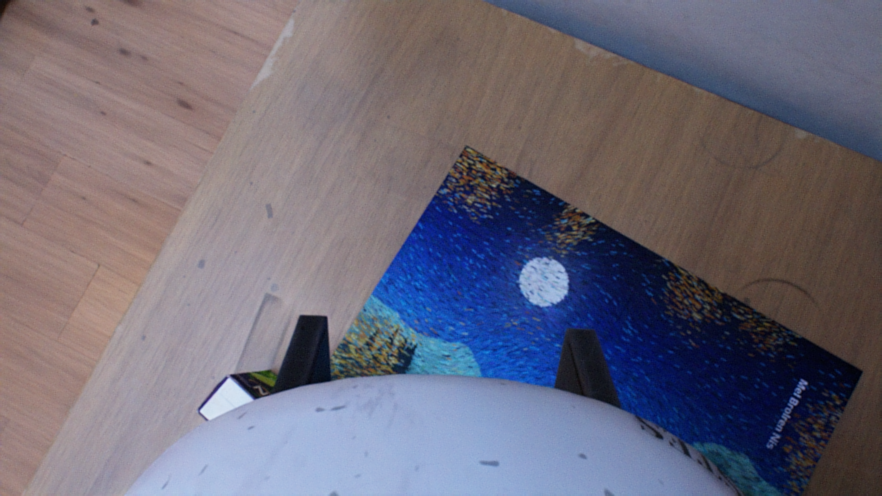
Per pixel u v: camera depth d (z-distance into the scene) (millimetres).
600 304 386
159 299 401
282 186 412
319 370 85
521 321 387
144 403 389
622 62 416
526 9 458
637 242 393
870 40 335
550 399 58
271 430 54
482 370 382
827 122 421
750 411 370
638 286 387
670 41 416
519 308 388
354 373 386
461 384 58
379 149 413
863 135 416
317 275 399
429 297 392
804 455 364
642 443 55
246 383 325
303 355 81
